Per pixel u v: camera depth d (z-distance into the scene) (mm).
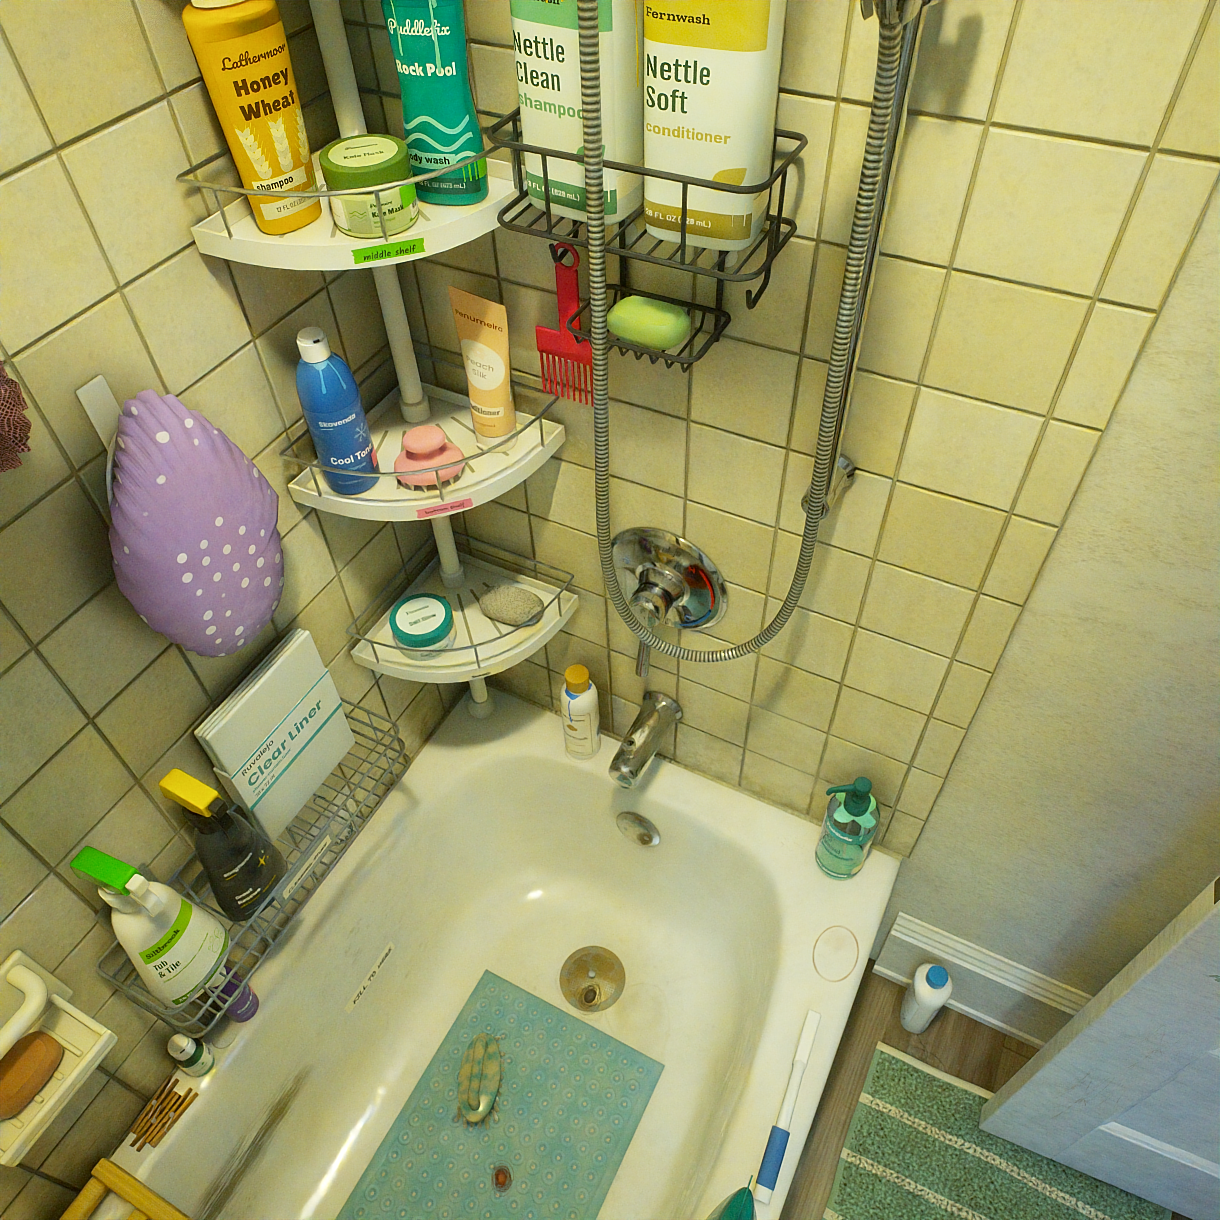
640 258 748
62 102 684
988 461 863
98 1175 1108
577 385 1038
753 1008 1371
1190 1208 1367
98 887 914
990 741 1136
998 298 756
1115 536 865
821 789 1361
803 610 1118
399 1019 1545
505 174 882
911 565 991
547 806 1606
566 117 723
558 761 1523
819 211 777
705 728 1394
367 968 1456
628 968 1613
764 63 642
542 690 1545
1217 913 866
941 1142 1472
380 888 1429
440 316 1064
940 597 1003
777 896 1360
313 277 967
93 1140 1117
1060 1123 1340
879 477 934
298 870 1088
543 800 1597
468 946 1636
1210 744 981
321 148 907
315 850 1106
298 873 1089
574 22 669
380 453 1082
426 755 1526
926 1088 1525
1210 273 682
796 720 1274
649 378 983
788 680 1223
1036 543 899
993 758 1155
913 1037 1584
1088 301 726
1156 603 894
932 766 1205
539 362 1041
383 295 1000
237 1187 1306
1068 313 739
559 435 1080
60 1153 1072
